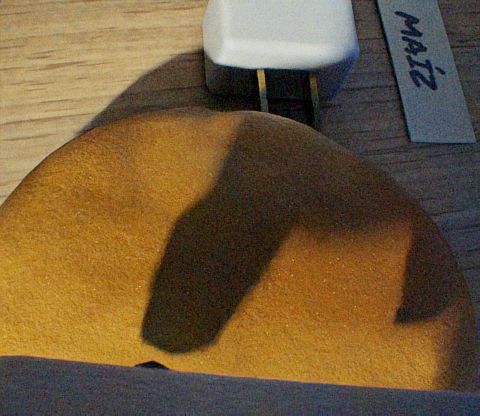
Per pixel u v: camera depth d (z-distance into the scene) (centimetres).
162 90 25.1
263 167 19.8
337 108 26.0
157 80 25.2
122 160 19.3
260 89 23.9
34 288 17.6
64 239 18.0
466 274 24.6
